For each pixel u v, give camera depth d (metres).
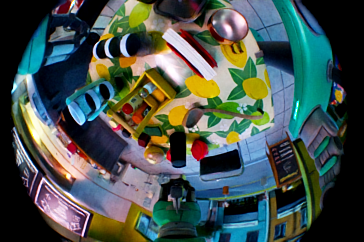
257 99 0.278
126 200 2.862
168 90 0.295
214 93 0.310
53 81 0.269
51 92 0.267
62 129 0.961
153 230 1.468
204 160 0.782
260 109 0.287
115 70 0.314
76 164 1.953
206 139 0.462
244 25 0.113
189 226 0.082
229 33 0.176
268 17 0.290
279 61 0.225
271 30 0.382
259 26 0.422
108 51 0.194
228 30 0.170
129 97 0.270
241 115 0.290
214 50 0.222
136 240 1.249
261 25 0.403
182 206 0.123
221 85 0.286
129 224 1.964
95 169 2.370
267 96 0.257
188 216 0.103
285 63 0.190
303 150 0.814
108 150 1.776
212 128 0.409
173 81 0.313
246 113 0.326
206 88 0.305
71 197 1.091
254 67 0.216
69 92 0.522
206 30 0.188
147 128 0.455
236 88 0.279
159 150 0.549
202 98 0.332
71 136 1.131
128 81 0.340
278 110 0.919
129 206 2.781
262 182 2.329
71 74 0.459
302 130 0.159
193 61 0.154
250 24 0.452
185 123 0.306
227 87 0.285
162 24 0.193
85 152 1.302
